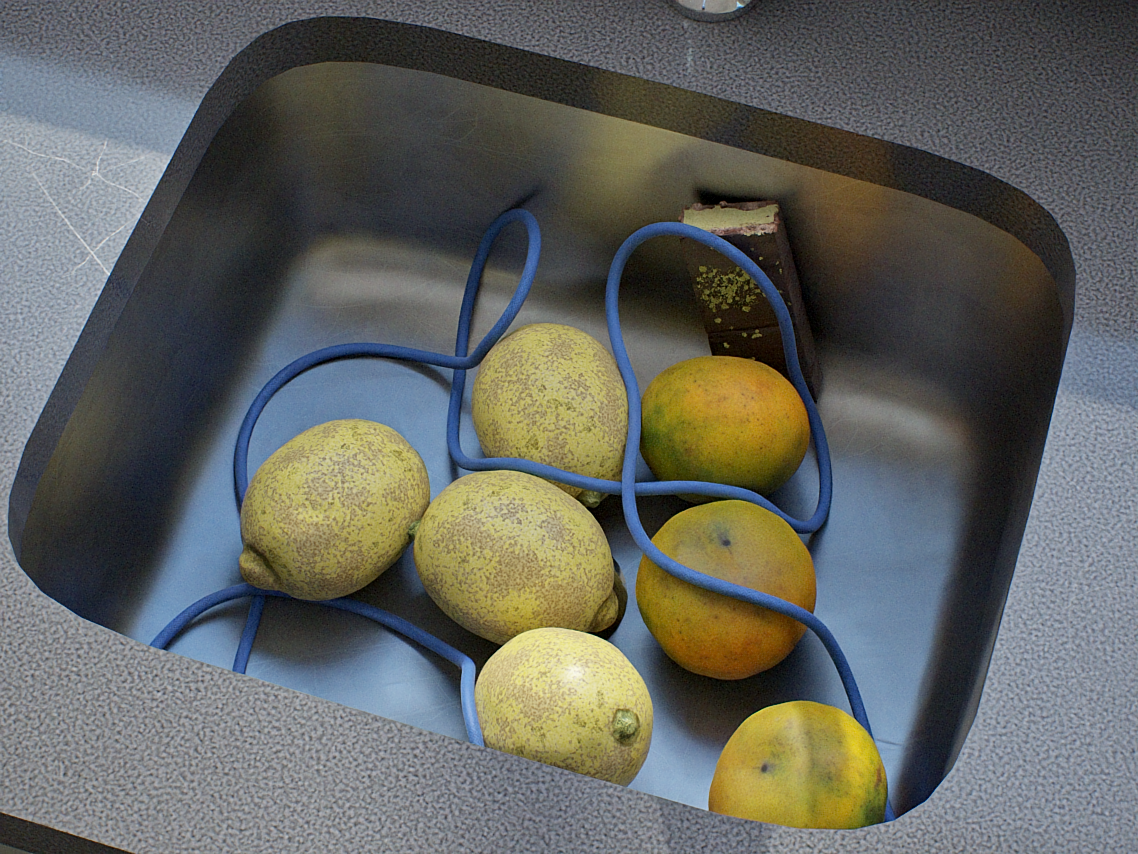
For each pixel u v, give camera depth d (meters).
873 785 1.058
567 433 1.154
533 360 1.168
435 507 1.136
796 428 1.161
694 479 1.158
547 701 1.057
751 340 1.198
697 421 1.147
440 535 1.125
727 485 1.155
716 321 1.194
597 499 1.171
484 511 1.122
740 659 1.116
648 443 1.167
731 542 1.123
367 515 1.128
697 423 1.147
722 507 1.138
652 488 1.152
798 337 1.193
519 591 1.116
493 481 1.135
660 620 1.120
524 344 1.176
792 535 1.136
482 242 1.247
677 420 1.152
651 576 1.124
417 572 1.147
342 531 1.125
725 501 1.146
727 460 1.149
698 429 1.147
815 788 1.046
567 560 1.120
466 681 1.101
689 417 1.149
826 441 1.216
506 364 1.174
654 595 1.121
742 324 1.193
